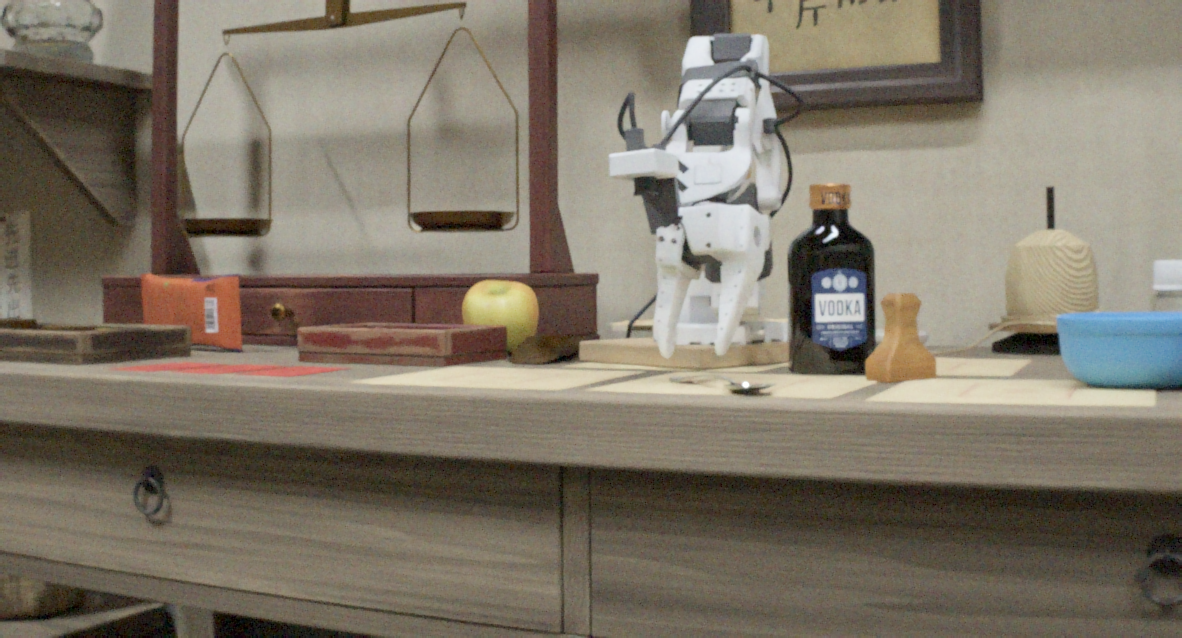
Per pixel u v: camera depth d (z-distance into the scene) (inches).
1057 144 50.57
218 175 68.10
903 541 30.79
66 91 66.04
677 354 42.01
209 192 68.34
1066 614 29.13
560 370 41.79
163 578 40.58
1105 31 49.85
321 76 65.43
